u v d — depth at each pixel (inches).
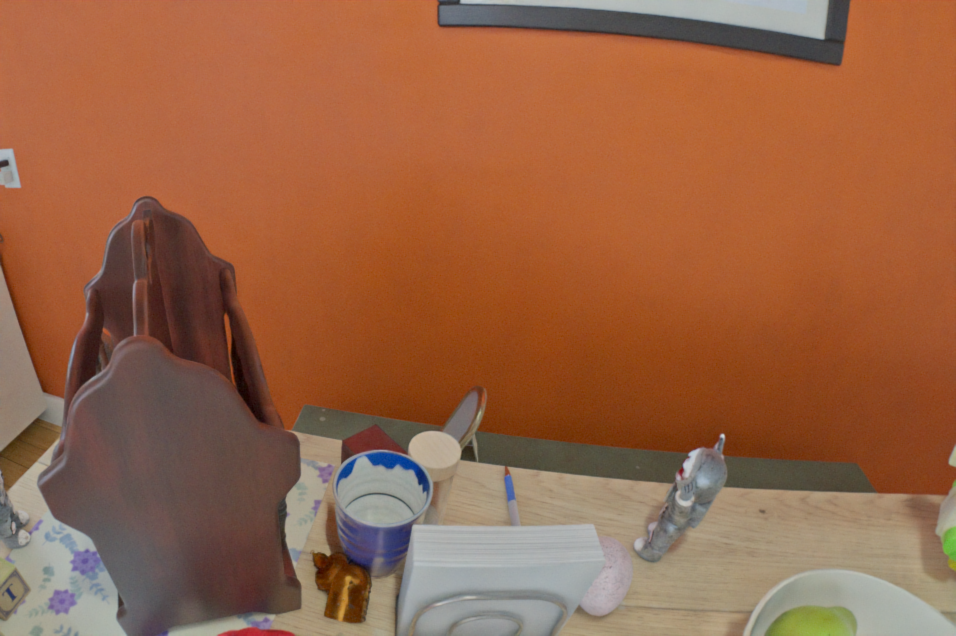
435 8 30.78
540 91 30.53
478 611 13.16
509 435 38.55
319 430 41.59
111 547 12.50
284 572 15.80
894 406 26.28
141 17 38.54
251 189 41.83
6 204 53.91
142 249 14.11
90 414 10.55
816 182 24.48
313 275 43.19
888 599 8.39
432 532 13.39
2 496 17.94
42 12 41.55
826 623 8.14
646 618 13.20
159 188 45.14
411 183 36.74
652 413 36.48
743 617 11.91
